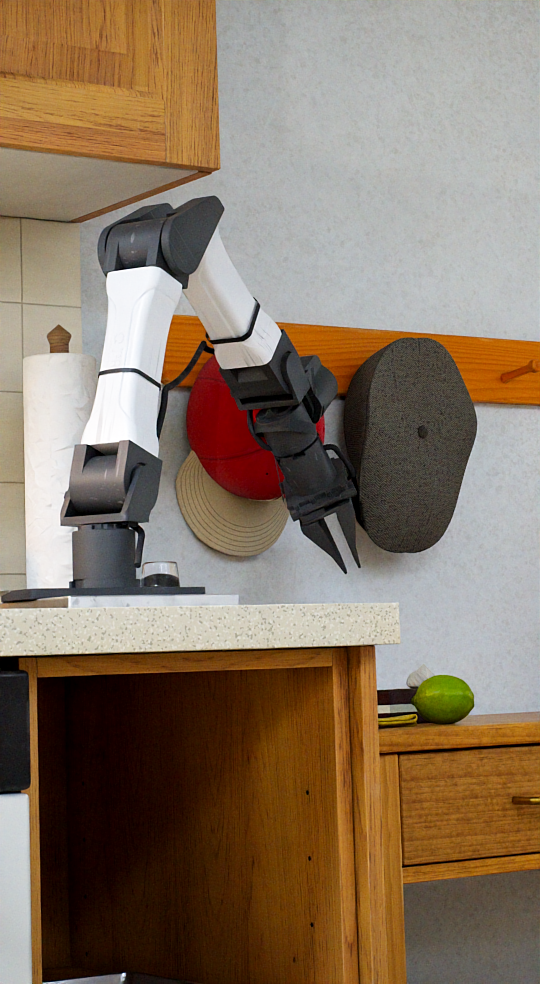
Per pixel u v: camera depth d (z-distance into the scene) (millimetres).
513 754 2493
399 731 2387
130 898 2434
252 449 2654
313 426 2514
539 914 2978
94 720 2518
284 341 2470
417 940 2853
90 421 2212
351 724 2151
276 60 2905
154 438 2220
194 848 2333
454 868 2427
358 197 2956
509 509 3041
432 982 2859
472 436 2868
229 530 2734
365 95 2986
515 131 3140
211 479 2717
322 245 2910
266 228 2860
